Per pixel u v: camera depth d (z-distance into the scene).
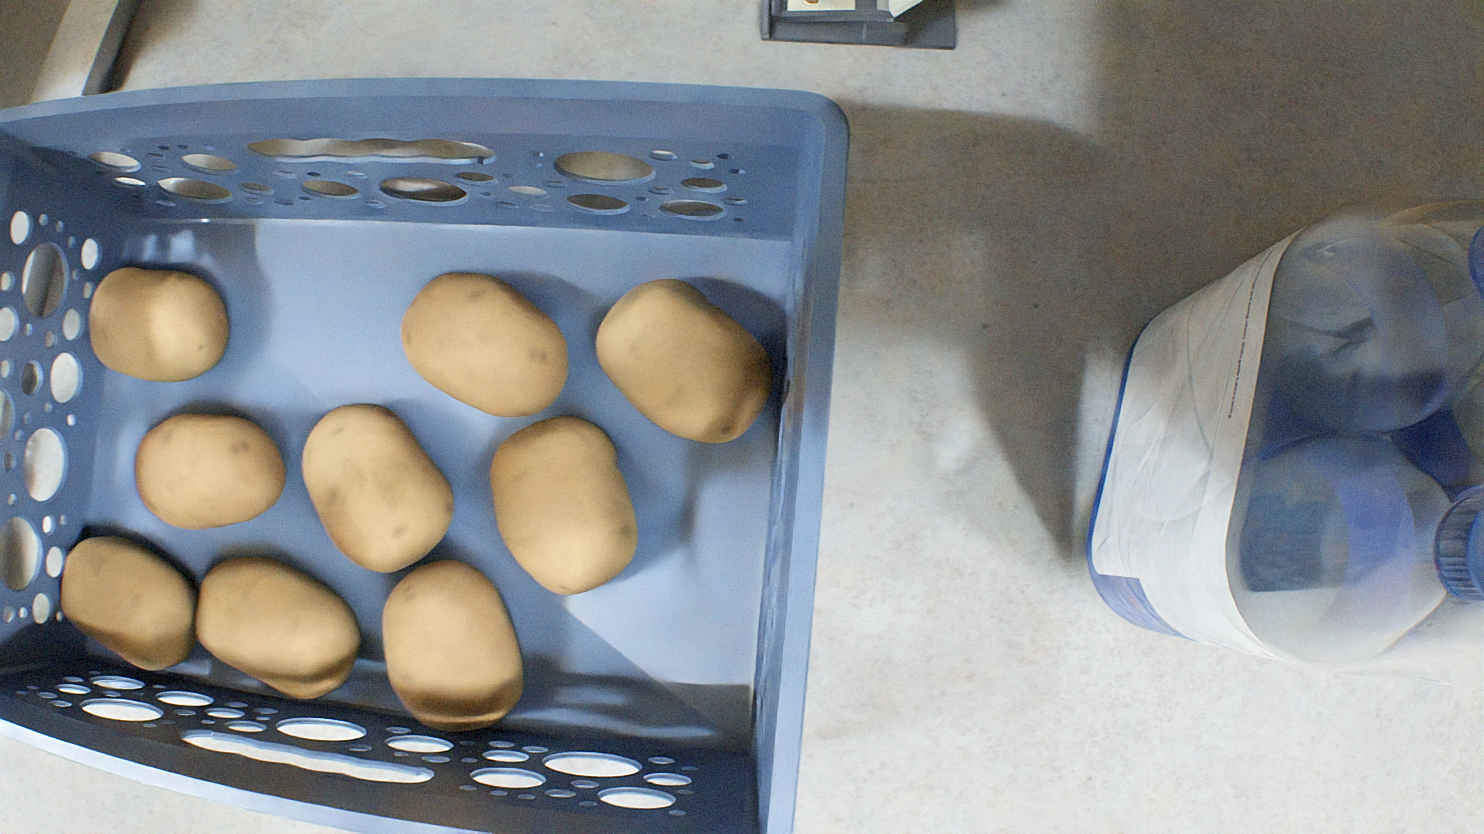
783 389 0.546
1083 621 0.560
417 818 0.390
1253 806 0.547
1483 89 0.597
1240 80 0.595
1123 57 0.596
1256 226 0.584
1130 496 0.480
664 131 0.446
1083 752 0.552
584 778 0.474
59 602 0.529
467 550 0.562
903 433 0.572
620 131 0.447
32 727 0.392
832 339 0.405
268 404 0.571
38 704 0.428
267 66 0.599
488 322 0.523
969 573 0.563
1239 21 0.600
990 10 0.599
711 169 0.483
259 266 0.580
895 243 0.583
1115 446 0.524
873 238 0.584
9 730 0.387
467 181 0.519
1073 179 0.587
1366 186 0.587
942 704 0.555
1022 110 0.592
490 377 0.521
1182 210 0.585
